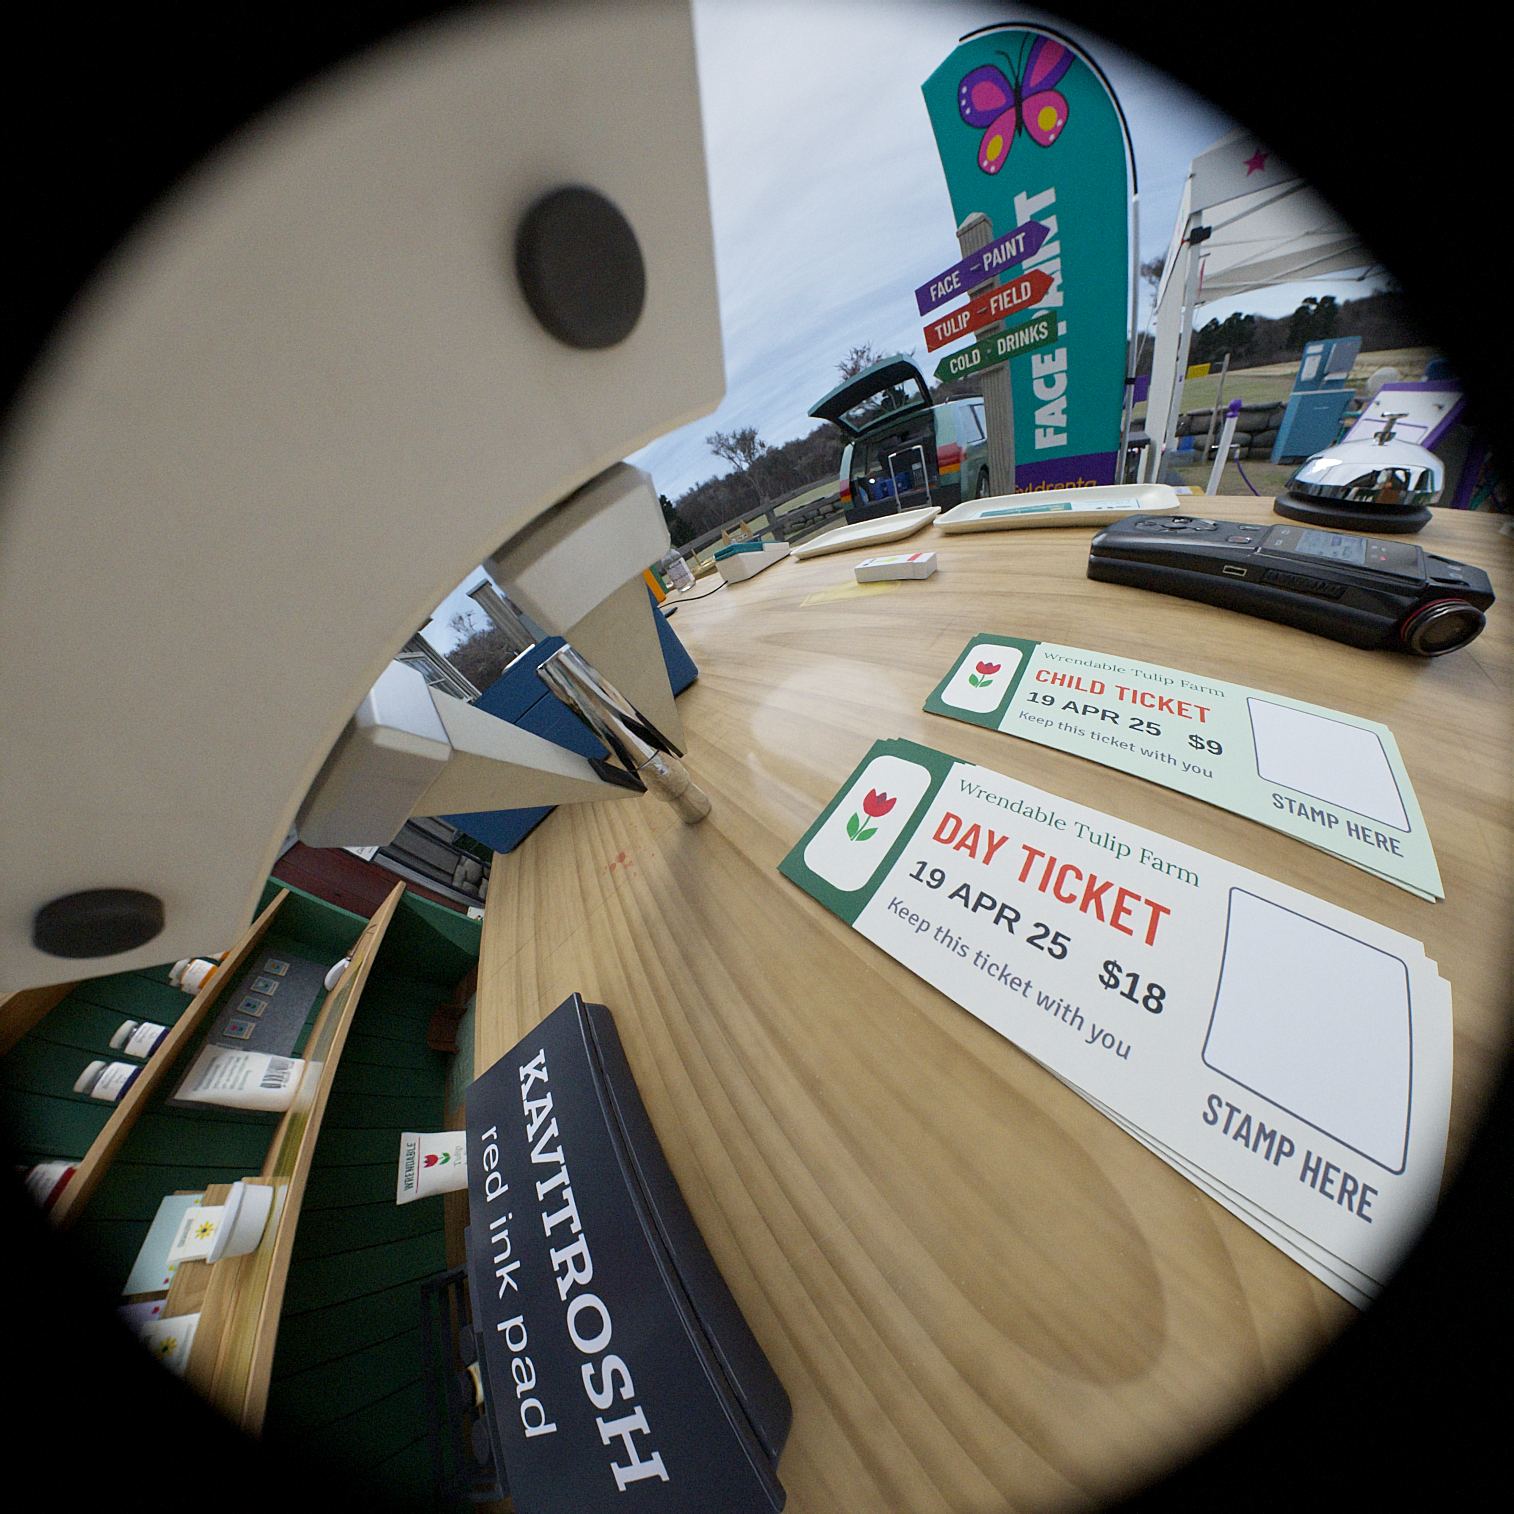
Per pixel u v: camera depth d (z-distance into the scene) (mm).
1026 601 108
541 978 96
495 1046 81
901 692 109
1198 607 55
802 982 62
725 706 167
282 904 453
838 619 180
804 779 104
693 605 485
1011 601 113
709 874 96
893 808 79
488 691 136
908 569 172
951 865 61
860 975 57
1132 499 116
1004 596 118
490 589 909
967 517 224
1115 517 106
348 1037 464
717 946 77
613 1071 56
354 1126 318
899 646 130
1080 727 62
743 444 32994
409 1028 650
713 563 2721
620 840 130
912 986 51
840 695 126
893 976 54
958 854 62
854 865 74
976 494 2211
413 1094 503
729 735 145
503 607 967
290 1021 353
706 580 703
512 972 104
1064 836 51
